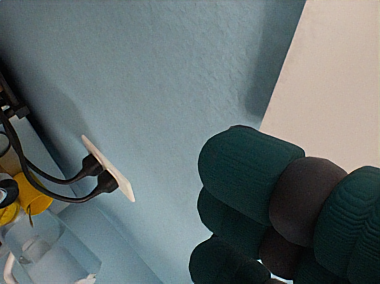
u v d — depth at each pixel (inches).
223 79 6.34
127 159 15.99
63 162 42.18
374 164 4.44
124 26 8.00
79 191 47.56
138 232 29.46
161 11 6.49
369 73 3.67
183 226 15.83
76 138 23.30
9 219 26.63
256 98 5.96
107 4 7.95
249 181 2.06
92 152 20.72
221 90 6.61
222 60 6.02
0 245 31.14
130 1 7.11
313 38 3.92
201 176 2.39
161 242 23.47
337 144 4.71
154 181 14.76
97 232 44.63
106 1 7.90
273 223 2.04
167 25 6.63
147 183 15.95
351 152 4.61
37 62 17.75
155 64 8.00
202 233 14.09
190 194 12.10
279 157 2.06
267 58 5.17
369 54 3.53
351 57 3.71
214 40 5.85
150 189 16.25
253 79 5.71
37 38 14.74
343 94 4.11
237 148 2.20
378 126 4.02
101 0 8.05
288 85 4.68
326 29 3.72
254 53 5.31
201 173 2.37
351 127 4.34
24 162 19.00
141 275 42.01
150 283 41.56
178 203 14.03
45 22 12.44
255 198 2.04
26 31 15.49
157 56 7.69
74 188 47.77
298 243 1.99
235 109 6.66
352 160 4.69
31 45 16.43
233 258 3.08
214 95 6.91
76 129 21.16
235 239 2.71
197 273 3.10
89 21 9.35
